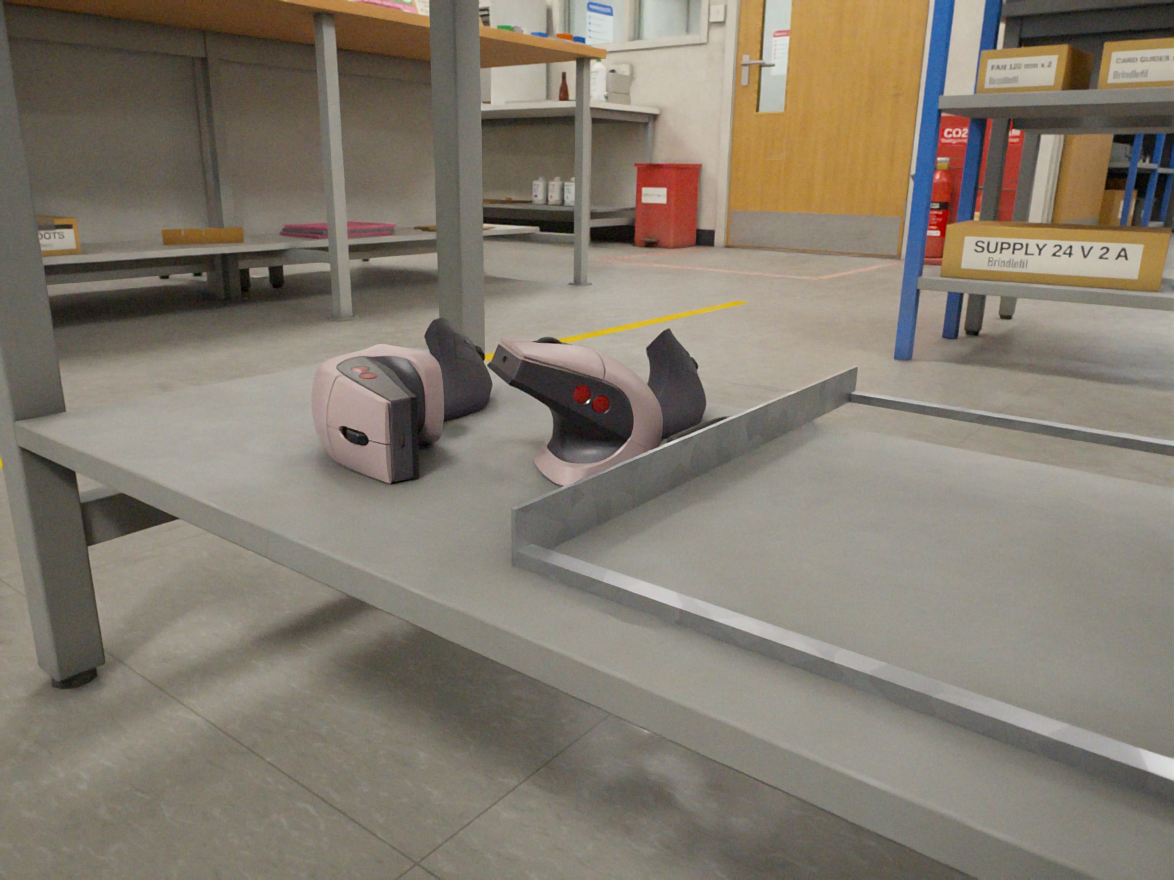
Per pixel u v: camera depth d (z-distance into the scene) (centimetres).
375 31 270.6
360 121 332.9
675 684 34.1
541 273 387.5
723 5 501.8
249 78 295.4
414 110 352.0
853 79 469.6
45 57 247.3
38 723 71.0
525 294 321.1
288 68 305.9
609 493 49.6
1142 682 34.7
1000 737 30.9
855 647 36.9
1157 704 33.2
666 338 65.8
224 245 259.2
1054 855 25.8
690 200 528.9
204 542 105.6
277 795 63.3
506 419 70.1
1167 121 215.6
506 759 67.4
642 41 539.1
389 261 429.2
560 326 255.9
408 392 54.8
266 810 61.8
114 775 65.1
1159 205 669.2
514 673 79.0
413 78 338.9
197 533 108.2
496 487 55.0
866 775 29.1
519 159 618.6
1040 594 41.9
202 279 351.4
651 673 34.8
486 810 62.0
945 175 439.8
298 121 312.6
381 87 337.6
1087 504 53.5
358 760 67.1
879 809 28.9
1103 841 26.3
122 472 58.0
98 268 268.7
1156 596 41.8
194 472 57.0
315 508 51.2
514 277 371.7
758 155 511.0
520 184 622.9
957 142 443.1
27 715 72.0
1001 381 194.4
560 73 582.1
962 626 38.8
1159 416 167.4
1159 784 28.1
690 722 33.0
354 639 84.3
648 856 58.1
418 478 56.1
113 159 266.3
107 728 70.5
